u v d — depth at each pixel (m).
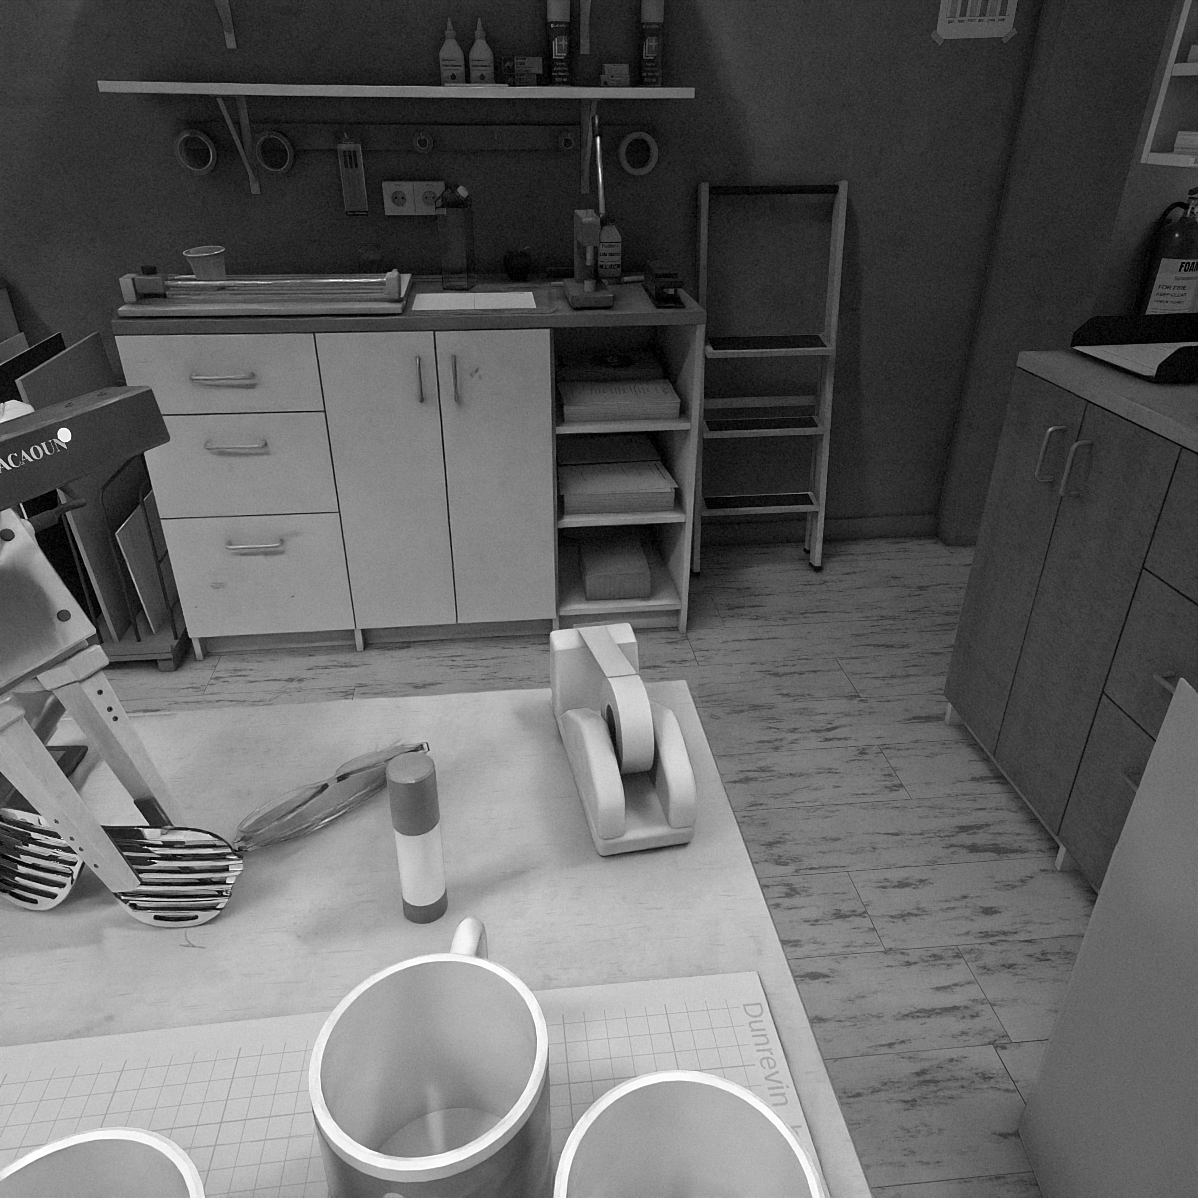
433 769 0.466
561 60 2.389
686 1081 0.316
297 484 2.292
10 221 2.489
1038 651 1.829
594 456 2.709
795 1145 0.296
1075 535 1.695
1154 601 1.503
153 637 2.485
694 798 0.537
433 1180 0.293
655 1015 0.448
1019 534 1.874
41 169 2.441
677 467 2.559
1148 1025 1.047
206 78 2.385
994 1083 1.447
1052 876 1.827
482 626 2.609
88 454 0.390
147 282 2.086
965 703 2.127
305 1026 0.443
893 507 3.183
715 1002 0.454
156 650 2.410
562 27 2.356
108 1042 0.437
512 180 2.569
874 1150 1.355
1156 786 1.038
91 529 2.378
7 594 0.449
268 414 2.203
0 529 0.453
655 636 2.631
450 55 2.371
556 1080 0.419
